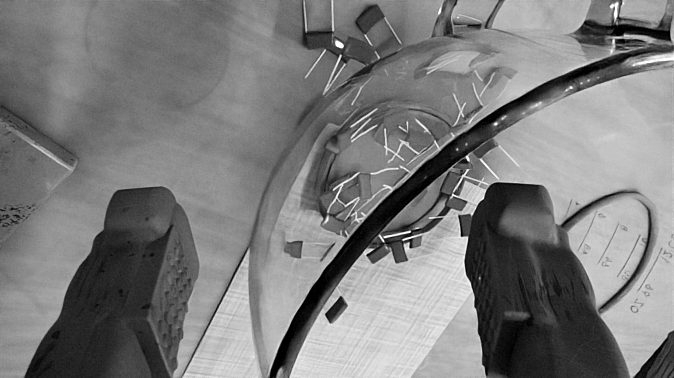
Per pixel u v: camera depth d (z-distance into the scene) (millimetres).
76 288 96
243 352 345
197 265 124
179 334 107
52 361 81
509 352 93
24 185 227
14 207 230
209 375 345
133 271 98
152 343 92
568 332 84
